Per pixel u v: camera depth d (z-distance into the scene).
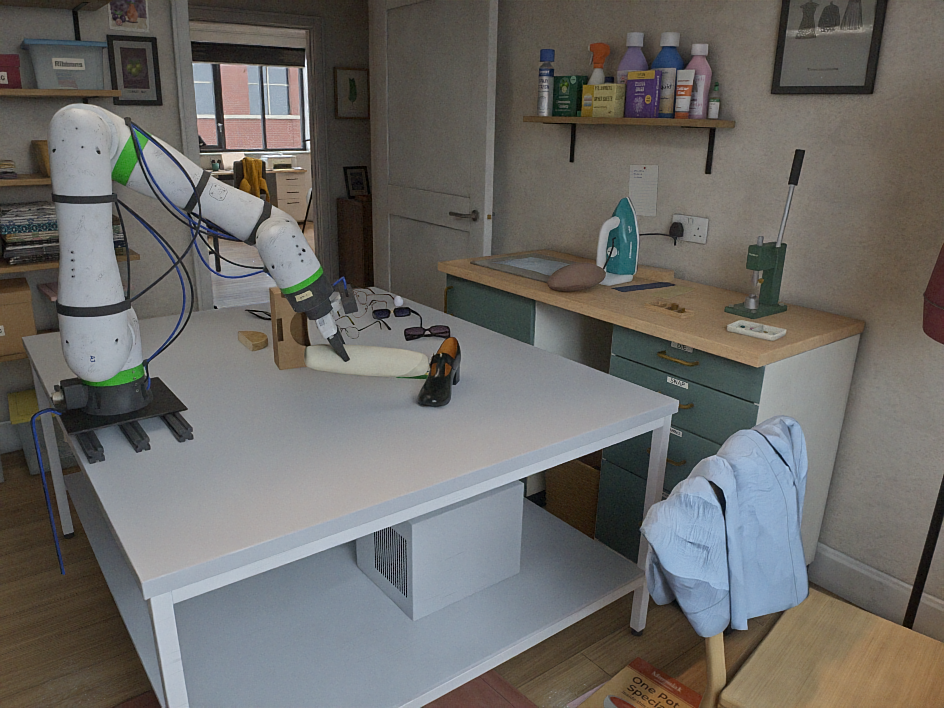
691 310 2.017
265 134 9.818
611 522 2.258
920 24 1.757
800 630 1.375
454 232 3.297
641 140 2.532
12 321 2.666
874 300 1.981
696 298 2.226
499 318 2.536
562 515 2.555
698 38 2.274
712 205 2.348
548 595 1.840
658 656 1.947
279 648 1.632
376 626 1.714
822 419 2.005
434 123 3.281
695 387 1.905
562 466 2.488
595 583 1.891
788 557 1.319
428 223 3.469
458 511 1.725
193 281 3.356
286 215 1.597
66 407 1.544
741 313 2.021
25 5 2.637
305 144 10.206
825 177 2.030
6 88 2.509
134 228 3.133
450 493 1.411
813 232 2.089
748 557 1.296
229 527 1.205
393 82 3.517
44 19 2.717
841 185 1.997
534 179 3.013
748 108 2.182
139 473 1.379
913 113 1.811
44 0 2.532
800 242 2.127
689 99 2.218
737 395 1.803
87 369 1.355
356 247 5.484
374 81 3.718
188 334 2.269
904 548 2.030
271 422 1.626
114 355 1.376
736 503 1.191
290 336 1.948
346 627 1.707
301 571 1.917
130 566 1.117
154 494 1.304
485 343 2.234
